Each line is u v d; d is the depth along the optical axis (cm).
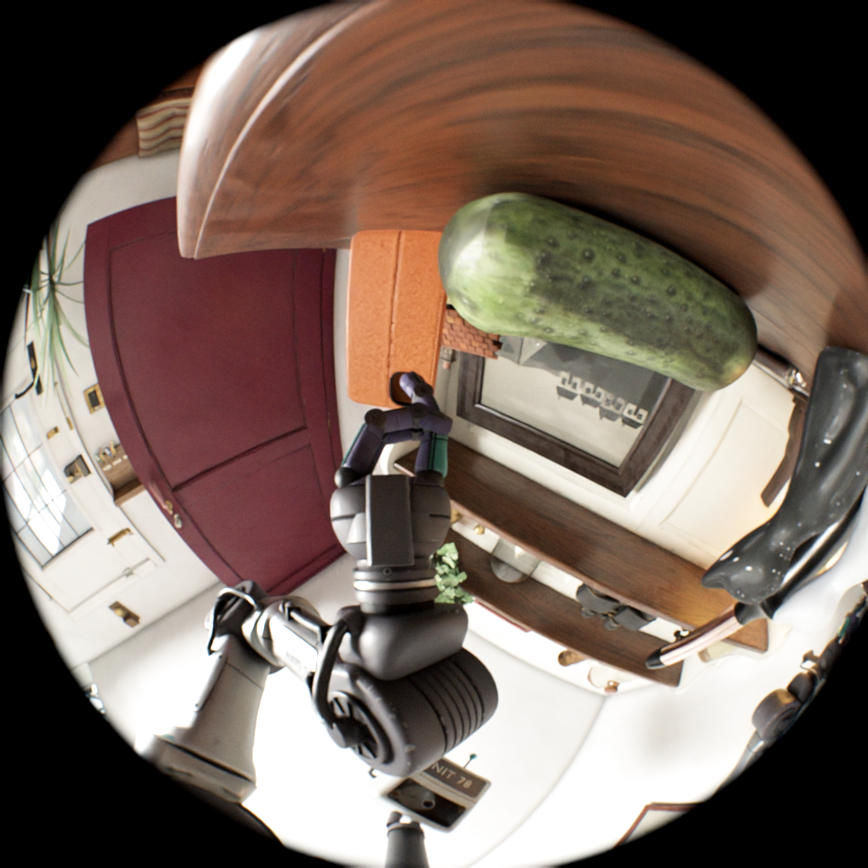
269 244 15.9
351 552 10.1
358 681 6.0
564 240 5.1
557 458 40.7
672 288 5.1
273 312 56.5
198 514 54.7
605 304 6.0
